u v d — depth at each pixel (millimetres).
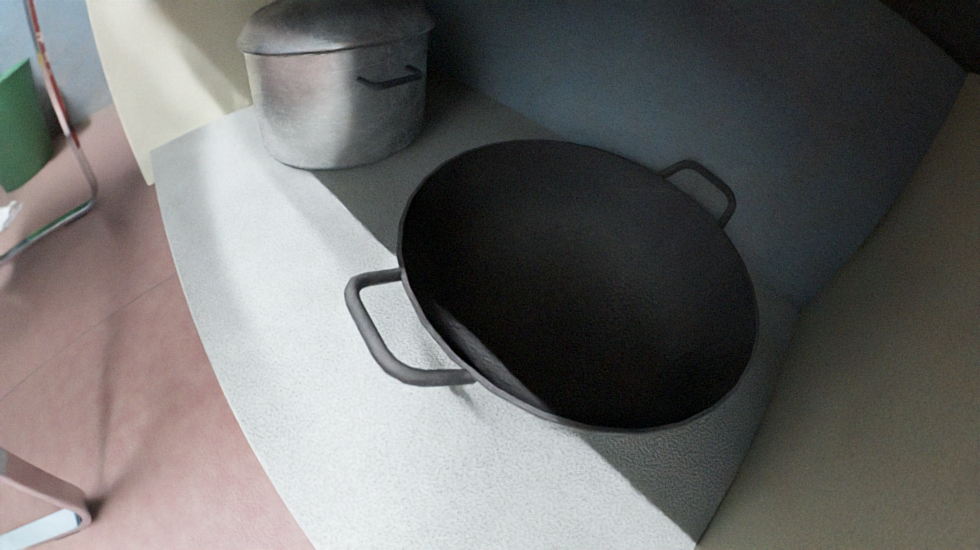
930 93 152
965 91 111
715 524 216
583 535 219
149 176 472
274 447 233
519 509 228
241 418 241
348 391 269
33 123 438
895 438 101
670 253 348
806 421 203
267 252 343
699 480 245
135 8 295
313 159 408
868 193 255
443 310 286
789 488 166
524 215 378
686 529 220
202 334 278
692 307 314
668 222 349
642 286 349
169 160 431
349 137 397
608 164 364
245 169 424
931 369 97
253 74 343
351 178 425
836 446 148
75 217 414
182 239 341
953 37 81
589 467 250
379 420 258
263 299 309
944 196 134
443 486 234
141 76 367
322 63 323
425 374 180
